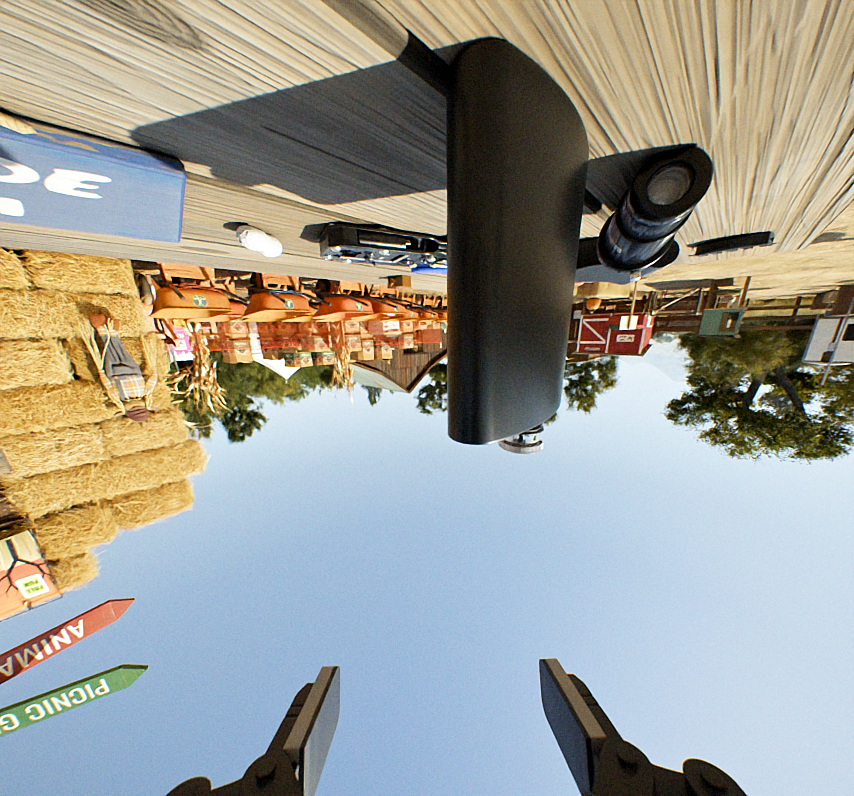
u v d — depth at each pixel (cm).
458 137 8.9
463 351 10.6
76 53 8.1
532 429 14.1
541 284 11.2
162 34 7.7
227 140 11.9
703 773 7.6
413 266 29.5
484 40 8.0
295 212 19.3
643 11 7.4
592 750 8.9
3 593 268.1
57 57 8.2
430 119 11.0
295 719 10.2
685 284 669.2
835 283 722.4
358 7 7.4
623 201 15.7
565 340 14.7
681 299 858.1
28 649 112.2
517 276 10.2
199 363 526.9
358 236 21.8
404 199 17.8
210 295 319.0
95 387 287.7
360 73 9.0
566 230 11.9
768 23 7.8
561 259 12.0
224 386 2801.6
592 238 26.8
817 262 447.5
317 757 9.8
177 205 15.8
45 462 274.1
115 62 8.4
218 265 33.8
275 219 20.4
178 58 8.3
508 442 14.7
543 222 10.5
